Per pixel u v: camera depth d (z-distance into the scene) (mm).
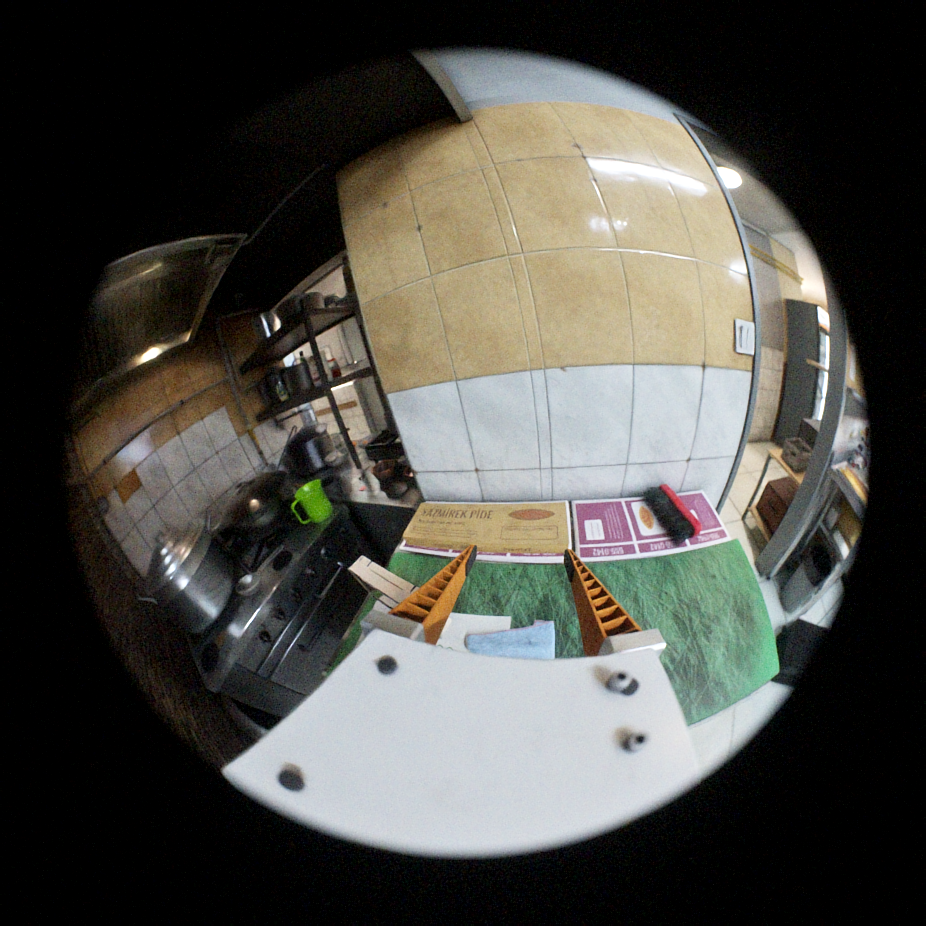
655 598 290
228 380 1037
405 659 51
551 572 428
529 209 302
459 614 391
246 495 685
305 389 1111
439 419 626
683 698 100
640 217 225
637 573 353
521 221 323
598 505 573
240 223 264
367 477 1083
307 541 730
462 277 425
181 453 733
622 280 328
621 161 142
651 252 264
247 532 642
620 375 434
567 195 256
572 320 412
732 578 215
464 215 341
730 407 342
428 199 328
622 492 573
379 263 441
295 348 1368
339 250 876
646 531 444
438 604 98
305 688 471
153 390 484
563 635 304
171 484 643
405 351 552
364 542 1014
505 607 386
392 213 359
